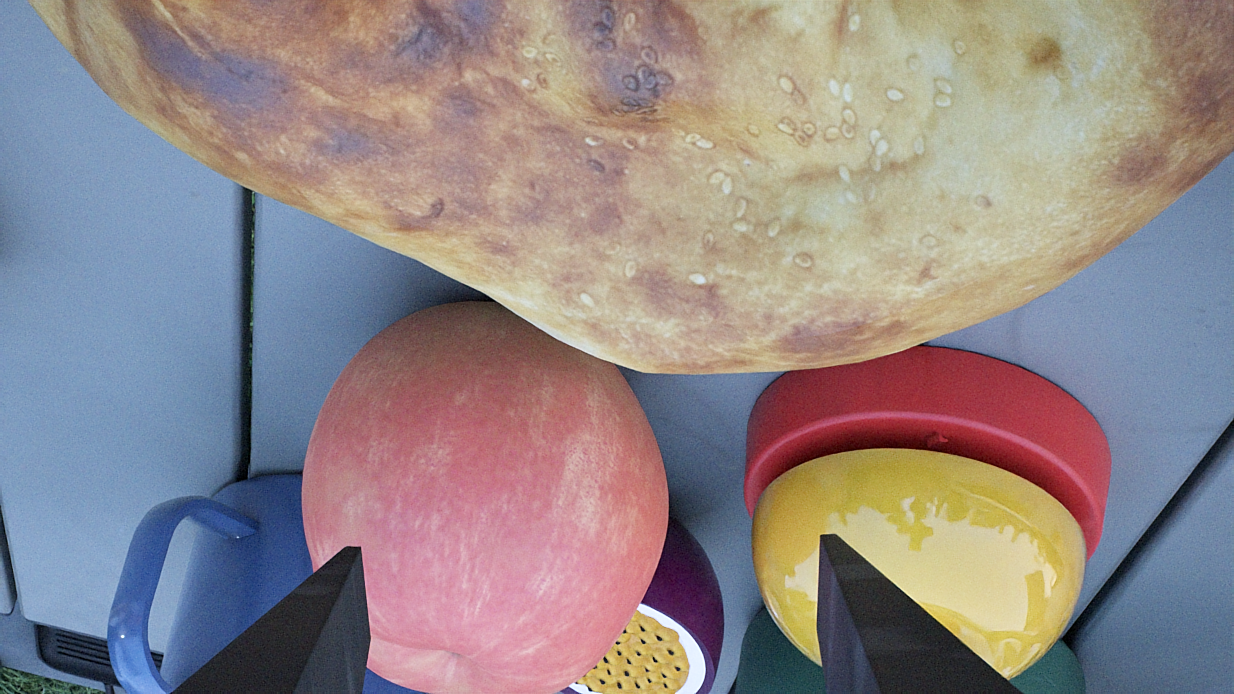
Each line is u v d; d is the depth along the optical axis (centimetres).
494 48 38.2
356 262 49.9
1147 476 50.8
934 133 36.6
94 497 62.5
